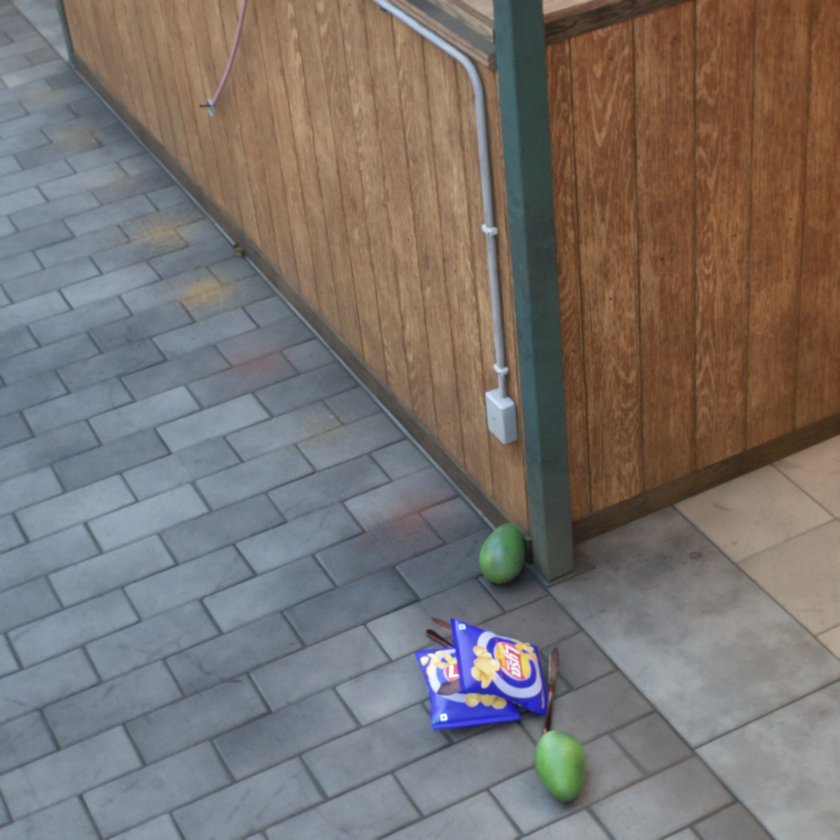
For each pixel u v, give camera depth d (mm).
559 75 2275
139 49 3867
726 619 2575
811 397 2837
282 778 2401
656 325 2588
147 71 3870
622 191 2426
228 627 2670
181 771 2430
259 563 2789
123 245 3711
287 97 3037
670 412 2697
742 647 2523
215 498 2941
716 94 2417
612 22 2271
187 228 3749
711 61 2383
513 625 2611
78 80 4466
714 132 2450
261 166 3319
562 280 2456
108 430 3142
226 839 2320
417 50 2434
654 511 2795
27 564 2846
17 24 4833
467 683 2383
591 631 2582
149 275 3594
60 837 2349
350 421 3096
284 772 2409
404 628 2628
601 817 2289
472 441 2779
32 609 2750
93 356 3362
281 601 2708
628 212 2451
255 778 2405
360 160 2803
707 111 2424
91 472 3039
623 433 2672
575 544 2746
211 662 2608
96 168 4034
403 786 2372
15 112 4339
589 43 2272
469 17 2275
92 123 4243
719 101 2426
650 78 2348
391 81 2565
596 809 2300
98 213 3846
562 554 2655
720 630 2557
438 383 2831
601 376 2588
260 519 2884
